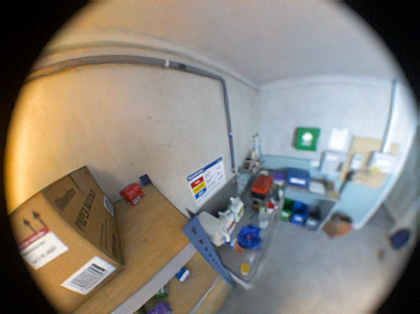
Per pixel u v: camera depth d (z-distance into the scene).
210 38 0.373
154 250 0.155
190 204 0.688
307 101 0.992
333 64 0.454
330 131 0.961
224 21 0.259
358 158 0.774
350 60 0.299
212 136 0.736
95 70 0.171
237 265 0.661
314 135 1.050
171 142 0.497
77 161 0.210
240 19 0.245
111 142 0.293
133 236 0.184
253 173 1.066
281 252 1.248
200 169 0.702
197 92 0.546
